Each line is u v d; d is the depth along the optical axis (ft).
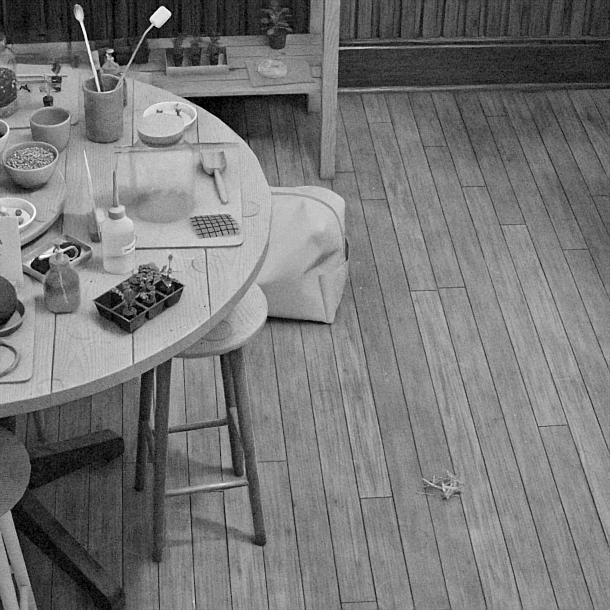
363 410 13.550
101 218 10.336
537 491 12.747
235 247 10.204
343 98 18.054
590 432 13.354
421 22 17.813
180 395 13.671
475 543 12.252
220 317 9.703
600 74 18.331
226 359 11.952
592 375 13.989
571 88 18.348
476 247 15.615
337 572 11.980
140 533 12.280
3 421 11.440
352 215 16.044
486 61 18.105
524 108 17.957
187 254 10.132
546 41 18.009
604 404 13.661
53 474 12.386
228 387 12.151
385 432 13.319
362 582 11.897
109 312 9.458
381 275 15.192
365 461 13.018
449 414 13.524
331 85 15.943
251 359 14.097
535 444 13.220
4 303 9.271
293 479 12.825
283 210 14.141
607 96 18.258
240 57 16.692
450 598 11.772
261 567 12.006
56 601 11.664
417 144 17.235
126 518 12.414
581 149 17.232
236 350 11.207
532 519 12.483
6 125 10.828
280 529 12.349
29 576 11.865
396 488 12.756
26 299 9.669
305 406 13.580
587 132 17.547
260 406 13.569
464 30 17.889
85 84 11.153
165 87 16.122
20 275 9.736
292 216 14.147
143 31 17.520
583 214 16.152
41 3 17.202
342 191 16.414
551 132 17.523
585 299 14.932
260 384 13.812
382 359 14.129
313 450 13.118
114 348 9.320
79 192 10.720
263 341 14.314
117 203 9.729
